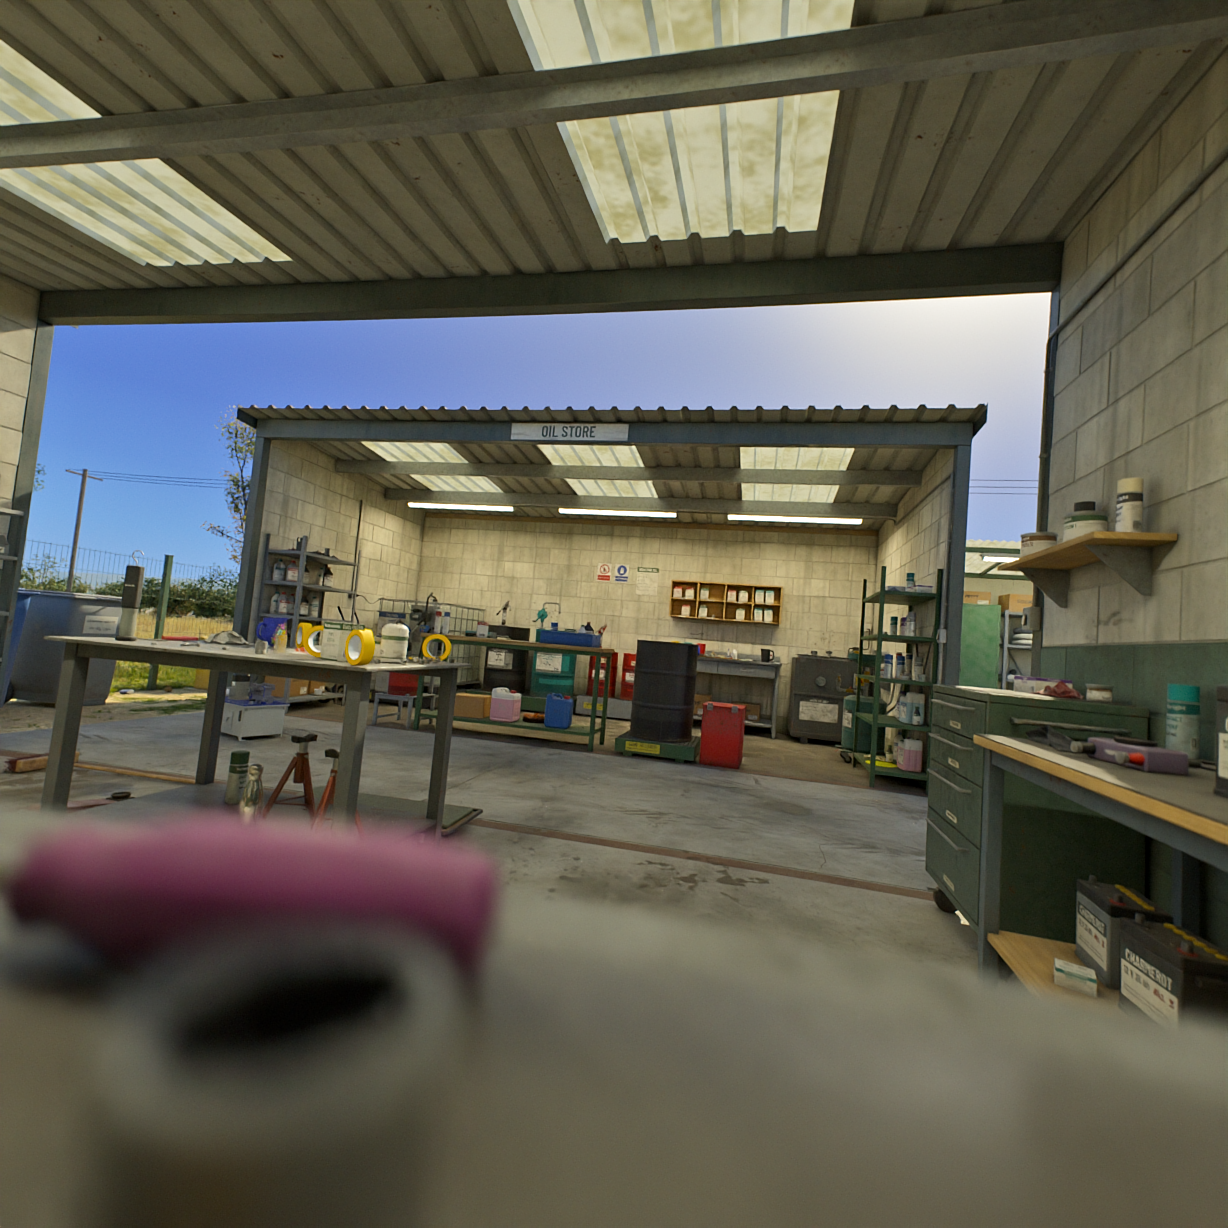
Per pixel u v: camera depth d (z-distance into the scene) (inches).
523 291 135.17
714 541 326.94
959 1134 4.31
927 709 202.68
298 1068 3.04
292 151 104.47
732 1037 5.10
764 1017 5.47
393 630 86.35
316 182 110.70
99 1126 2.12
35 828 8.58
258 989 2.99
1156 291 84.03
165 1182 2.01
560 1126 4.04
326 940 3.17
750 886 103.32
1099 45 69.82
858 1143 4.14
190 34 82.84
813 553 315.60
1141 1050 5.58
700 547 328.27
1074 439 102.40
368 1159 2.24
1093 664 91.70
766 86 77.03
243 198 116.79
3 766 135.85
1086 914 66.03
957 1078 4.88
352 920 4.98
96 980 5.23
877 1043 5.26
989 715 80.92
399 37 80.48
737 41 77.81
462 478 295.82
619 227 116.42
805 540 316.94
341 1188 2.17
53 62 89.73
